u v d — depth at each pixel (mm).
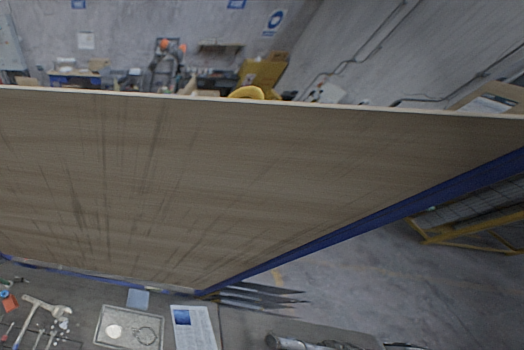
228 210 449
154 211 509
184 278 954
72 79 5188
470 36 1580
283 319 1123
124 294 1163
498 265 2140
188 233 573
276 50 3907
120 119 308
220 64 4336
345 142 273
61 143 372
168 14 3830
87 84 5224
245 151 314
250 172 347
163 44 2667
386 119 241
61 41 4526
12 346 990
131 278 1229
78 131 342
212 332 1029
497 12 1471
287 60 3996
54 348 984
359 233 414
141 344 991
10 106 325
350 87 2505
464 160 264
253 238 530
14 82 5550
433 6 1856
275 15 3581
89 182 457
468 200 2134
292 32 3723
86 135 346
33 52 4824
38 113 326
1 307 1116
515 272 2085
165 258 776
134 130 320
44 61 4948
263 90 4310
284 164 321
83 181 458
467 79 1544
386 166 292
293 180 344
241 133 290
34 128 354
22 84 3924
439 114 227
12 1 4098
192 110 276
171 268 865
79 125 331
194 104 268
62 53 4726
